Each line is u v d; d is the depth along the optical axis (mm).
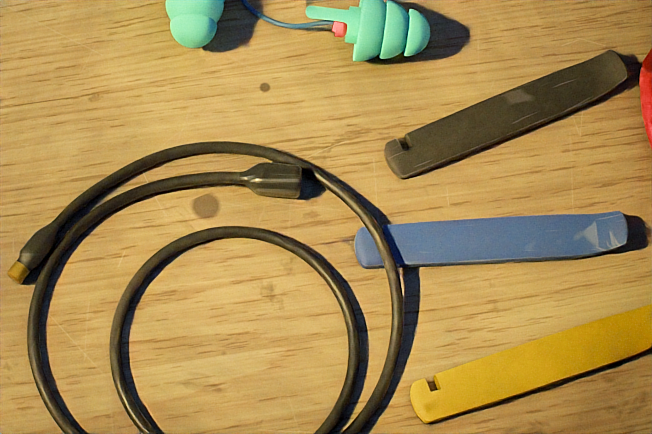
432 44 741
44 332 680
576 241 698
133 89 727
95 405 668
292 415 669
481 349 683
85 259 694
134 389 671
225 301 688
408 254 693
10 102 723
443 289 693
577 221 702
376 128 723
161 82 729
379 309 689
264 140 719
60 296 687
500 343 684
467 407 667
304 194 709
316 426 667
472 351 683
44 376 668
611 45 744
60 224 693
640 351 679
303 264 696
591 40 745
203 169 713
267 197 708
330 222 704
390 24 714
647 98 718
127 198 701
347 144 720
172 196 707
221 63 734
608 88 728
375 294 692
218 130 720
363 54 718
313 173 708
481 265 698
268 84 730
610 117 729
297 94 729
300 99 728
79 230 694
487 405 673
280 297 690
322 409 670
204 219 703
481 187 713
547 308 691
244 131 721
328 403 672
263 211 706
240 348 680
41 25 739
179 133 719
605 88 728
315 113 725
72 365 675
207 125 721
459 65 737
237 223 703
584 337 680
